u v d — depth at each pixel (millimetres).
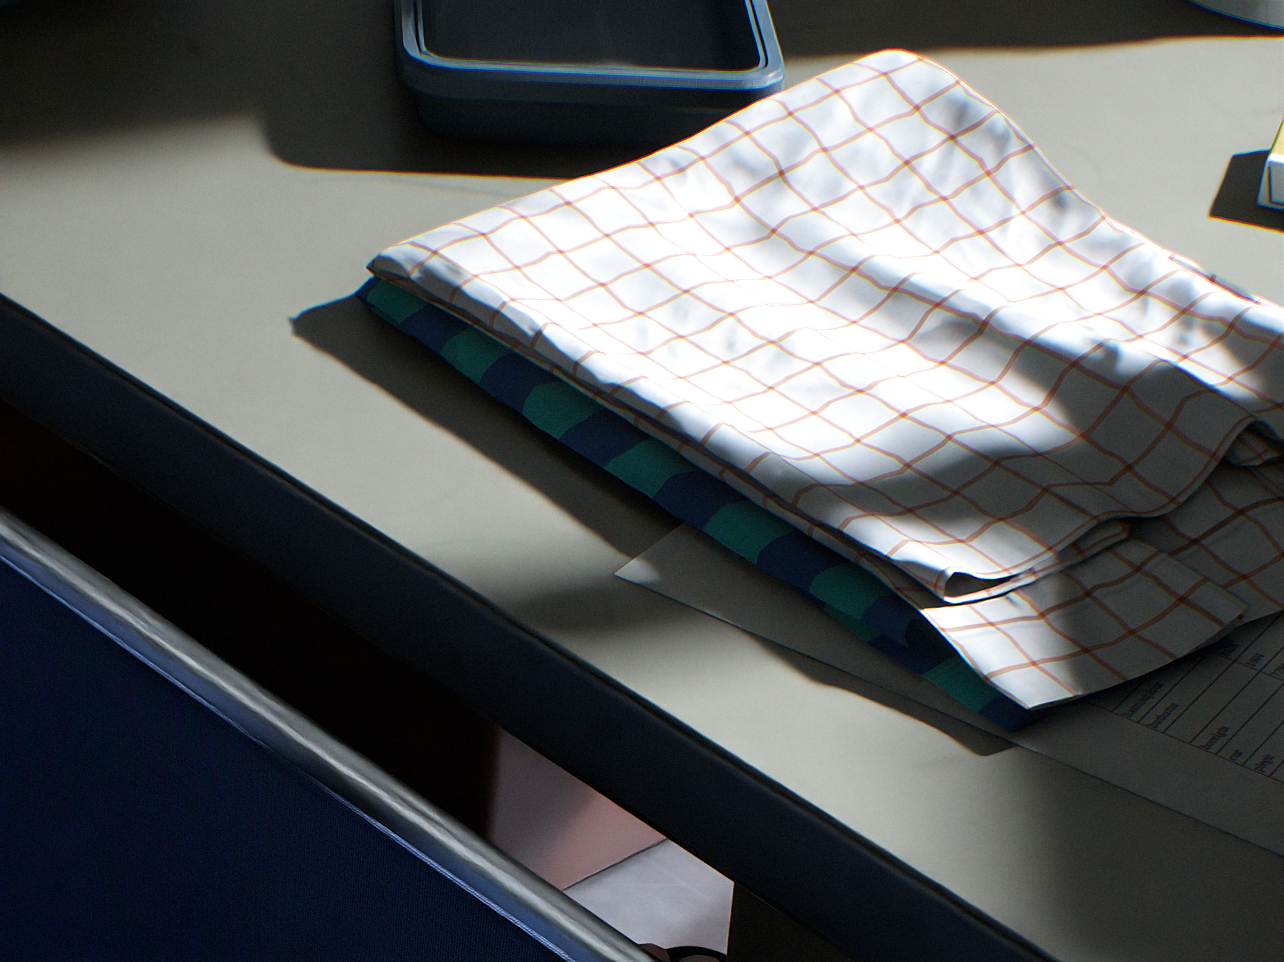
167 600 1938
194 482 1081
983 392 1082
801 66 1331
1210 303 1125
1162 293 1138
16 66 1279
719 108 1233
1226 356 1106
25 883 1118
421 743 1788
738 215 1172
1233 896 901
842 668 977
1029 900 893
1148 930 886
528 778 1789
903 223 1172
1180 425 1052
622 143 1252
